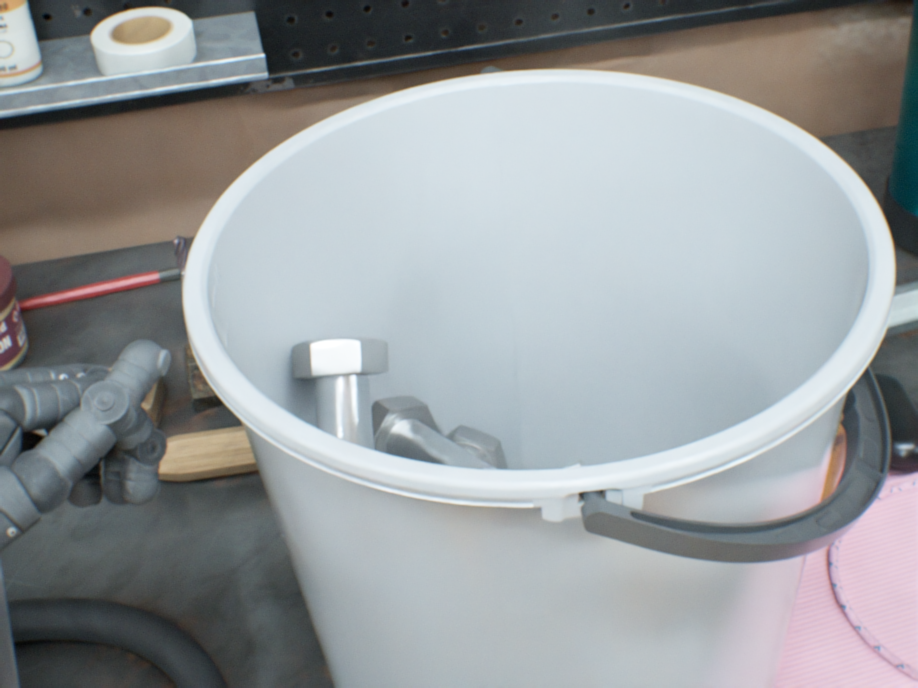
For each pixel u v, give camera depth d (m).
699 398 0.770
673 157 0.712
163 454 0.584
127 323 0.993
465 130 0.723
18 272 1.045
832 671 0.738
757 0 1.052
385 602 0.585
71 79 0.922
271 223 0.675
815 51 1.107
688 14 1.048
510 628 0.569
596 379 0.799
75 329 0.991
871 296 0.566
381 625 0.600
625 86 0.705
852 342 0.546
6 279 0.938
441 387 0.793
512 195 0.745
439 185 0.734
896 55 1.123
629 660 0.588
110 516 0.854
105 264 1.047
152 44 0.911
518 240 0.759
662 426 0.796
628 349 0.782
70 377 0.572
